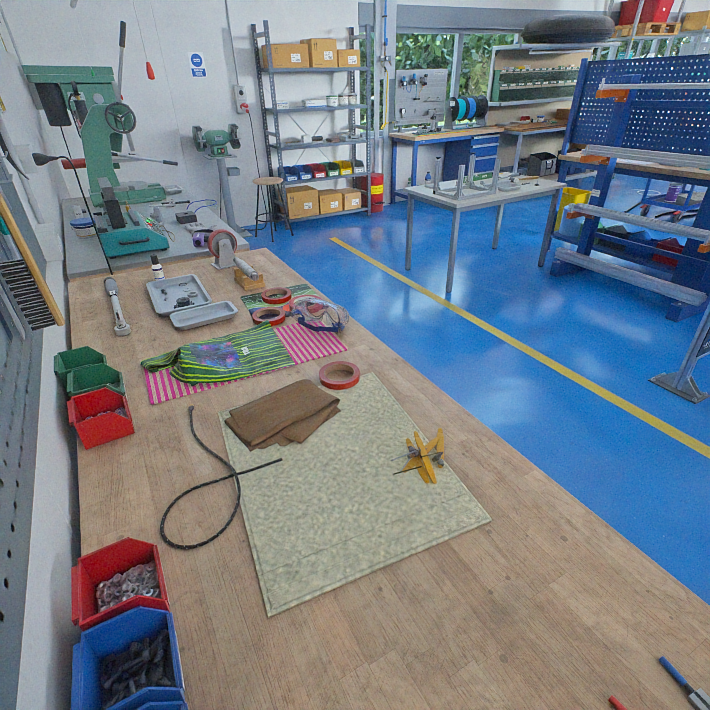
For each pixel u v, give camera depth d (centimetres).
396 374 118.1
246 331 138.5
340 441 96.2
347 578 70.2
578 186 704.8
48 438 86.0
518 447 220.3
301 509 81.4
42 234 147.3
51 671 56.5
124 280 176.5
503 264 430.1
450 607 66.7
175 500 83.6
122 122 263.5
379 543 75.2
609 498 193.8
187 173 499.1
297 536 76.7
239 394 111.9
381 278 406.6
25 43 395.5
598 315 337.0
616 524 182.9
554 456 214.9
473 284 391.0
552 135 725.3
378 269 425.6
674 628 64.2
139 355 128.6
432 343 306.6
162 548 75.9
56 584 66.7
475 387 262.8
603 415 239.9
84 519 81.3
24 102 288.1
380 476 87.6
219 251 183.5
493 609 66.4
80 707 51.2
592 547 74.7
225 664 61.0
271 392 112.3
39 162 163.2
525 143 704.8
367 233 523.1
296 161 552.2
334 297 373.4
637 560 72.8
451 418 102.6
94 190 276.2
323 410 102.5
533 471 88.7
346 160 562.3
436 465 89.9
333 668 60.3
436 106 605.4
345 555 73.5
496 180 354.8
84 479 89.3
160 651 61.0
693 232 309.4
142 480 88.6
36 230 151.2
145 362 122.3
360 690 58.2
